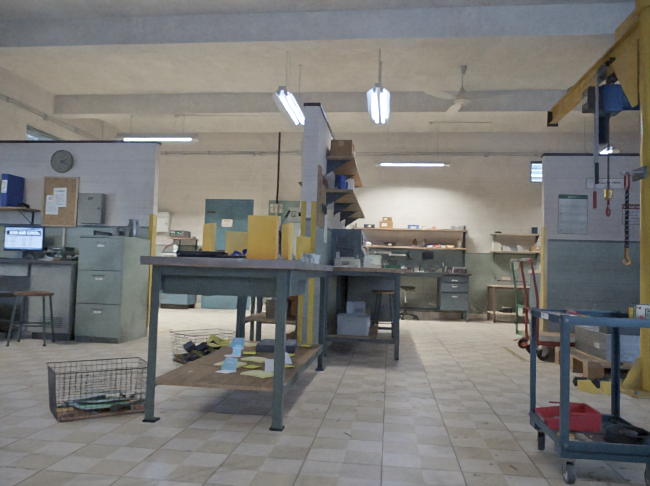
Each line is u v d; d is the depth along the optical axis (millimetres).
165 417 2669
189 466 2019
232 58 6614
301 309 4293
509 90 7434
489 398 3310
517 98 7412
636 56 3865
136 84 7666
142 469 1974
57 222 5923
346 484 1894
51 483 1821
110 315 5170
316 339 4544
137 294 5516
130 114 8131
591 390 3563
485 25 5132
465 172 9630
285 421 2665
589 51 6088
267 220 2615
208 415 2730
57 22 5680
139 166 5861
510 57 6324
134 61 6807
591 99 4433
